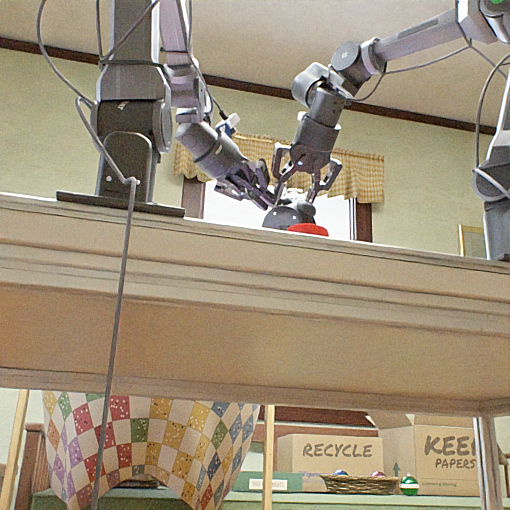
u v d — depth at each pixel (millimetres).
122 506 1755
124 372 1252
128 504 1761
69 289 558
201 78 917
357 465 2235
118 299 505
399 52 1003
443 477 2272
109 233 574
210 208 3061
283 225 1132
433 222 3355
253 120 3289
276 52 3122
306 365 1105
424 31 953
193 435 1478
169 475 1483
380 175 3268
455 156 3554
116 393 1285
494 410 1449
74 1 2828
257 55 3149
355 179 3199
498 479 1451
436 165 3496
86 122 593
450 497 2187
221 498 1600
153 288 577
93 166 2966
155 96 670
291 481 2006
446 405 1488
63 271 568
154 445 1477
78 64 3138
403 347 930
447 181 3477
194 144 1007
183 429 1470
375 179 3264
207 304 592
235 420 1567
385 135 3478
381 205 3308
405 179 3407
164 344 967
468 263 691
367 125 3470
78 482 1454
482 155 3608
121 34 676
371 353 982
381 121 3505
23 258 554
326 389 1392
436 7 2791
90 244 565
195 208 3001
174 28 874
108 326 860
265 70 3263
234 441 1579
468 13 885
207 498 1564
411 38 970
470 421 2375
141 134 662
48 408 1519
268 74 3295
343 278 625
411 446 2298
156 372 1238
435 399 1478
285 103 3380
